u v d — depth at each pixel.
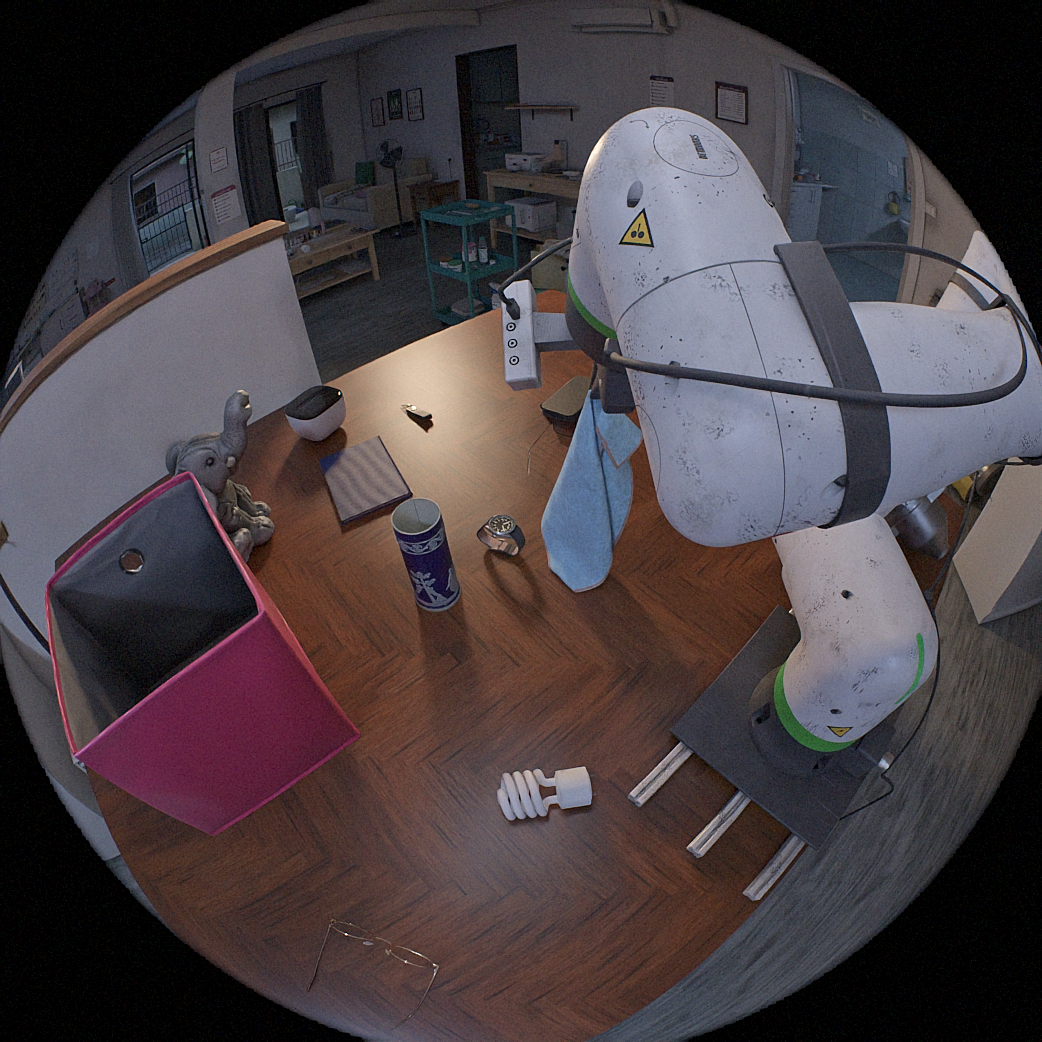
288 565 0.782
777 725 0.493
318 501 0.881
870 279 4.088
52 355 0.669
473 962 0.393
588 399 0.567
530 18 2.584
